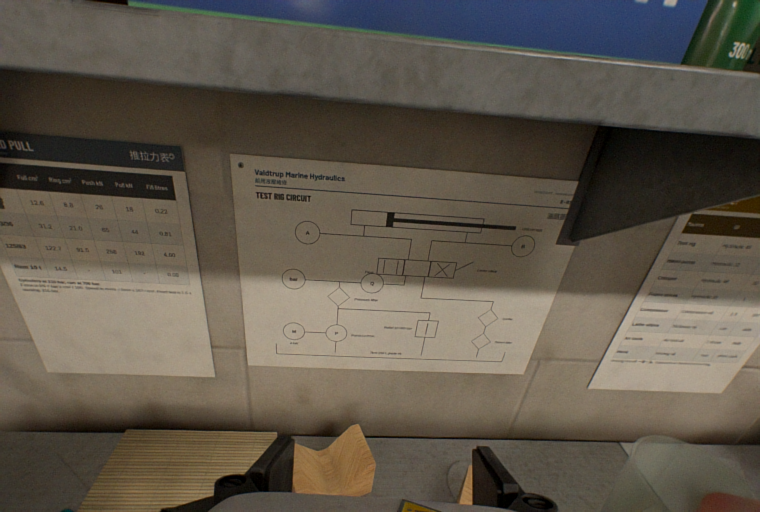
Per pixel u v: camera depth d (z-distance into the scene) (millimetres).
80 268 400
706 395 546
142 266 402
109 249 390
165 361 468
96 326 437
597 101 135
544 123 349
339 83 128
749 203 397
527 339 476
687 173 272
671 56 167
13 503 417
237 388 499
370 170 362
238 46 122
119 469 456
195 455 480
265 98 329
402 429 554
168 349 459
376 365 486
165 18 117
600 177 362
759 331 486
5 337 442
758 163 227
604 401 544
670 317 468
